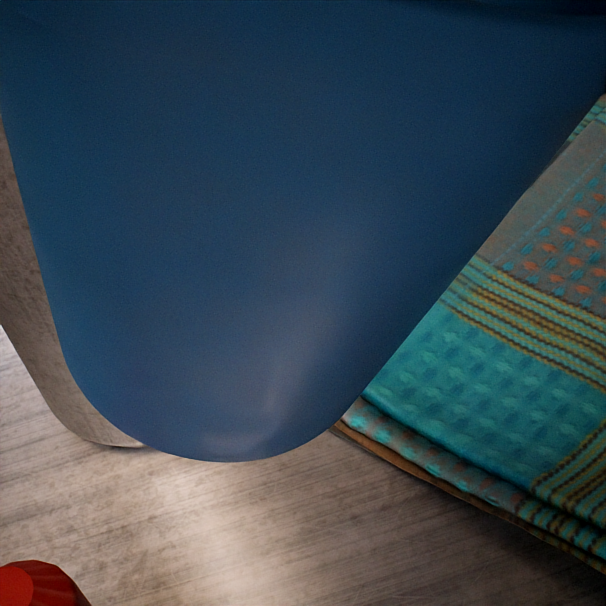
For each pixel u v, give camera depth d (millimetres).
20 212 247
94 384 139
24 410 340
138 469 307
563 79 73
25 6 72
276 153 83
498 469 254
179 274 102
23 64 81
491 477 256
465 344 292
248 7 68
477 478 257
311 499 282
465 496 259
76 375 145
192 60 73
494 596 245
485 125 79
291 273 100
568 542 237
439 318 300
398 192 87
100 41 73
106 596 273
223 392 126
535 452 258
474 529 261
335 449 294
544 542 253
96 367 132
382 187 86
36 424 333
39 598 201
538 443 260
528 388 276
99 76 77
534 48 69
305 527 275
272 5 67
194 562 275
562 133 86
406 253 97
